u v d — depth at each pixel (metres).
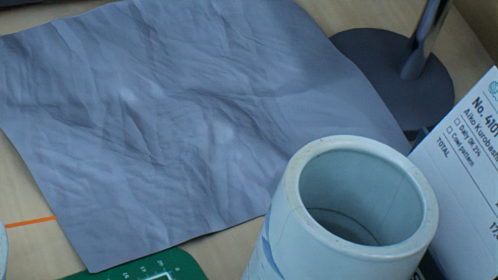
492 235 0.824
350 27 1.059
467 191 0.844
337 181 0.800
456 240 0.845
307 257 0.733
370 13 1.075
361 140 0.780
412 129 0.971
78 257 0.859
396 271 0.732
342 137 0.779
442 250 0.853
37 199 0.887
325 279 0.735
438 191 0.863
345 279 0.731
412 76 1.003
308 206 0.813
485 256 0.826
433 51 1.055
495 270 0.818
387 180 0.786
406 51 0.994
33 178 0.899
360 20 1.067
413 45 0.984
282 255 0.749
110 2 1.036
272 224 0.756
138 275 0.852
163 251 0.869
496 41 1.050
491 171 0.832
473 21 1.076
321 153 0.771
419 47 0.982
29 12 1.013
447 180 0.858
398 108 0.983
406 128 0.970
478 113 0.848
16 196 0.886
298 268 0.742
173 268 0.860
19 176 0.898
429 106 0.990
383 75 1.006
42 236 0.866
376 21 1.070
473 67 1.049
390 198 0.790
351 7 1.077
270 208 0.765
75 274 0.845
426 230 0.739
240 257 0.880
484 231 0.829
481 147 0.841
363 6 1.080
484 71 1.048
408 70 0.999
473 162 0.844
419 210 0.763
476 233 0.834
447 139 0.864
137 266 0.857
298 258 0.738
